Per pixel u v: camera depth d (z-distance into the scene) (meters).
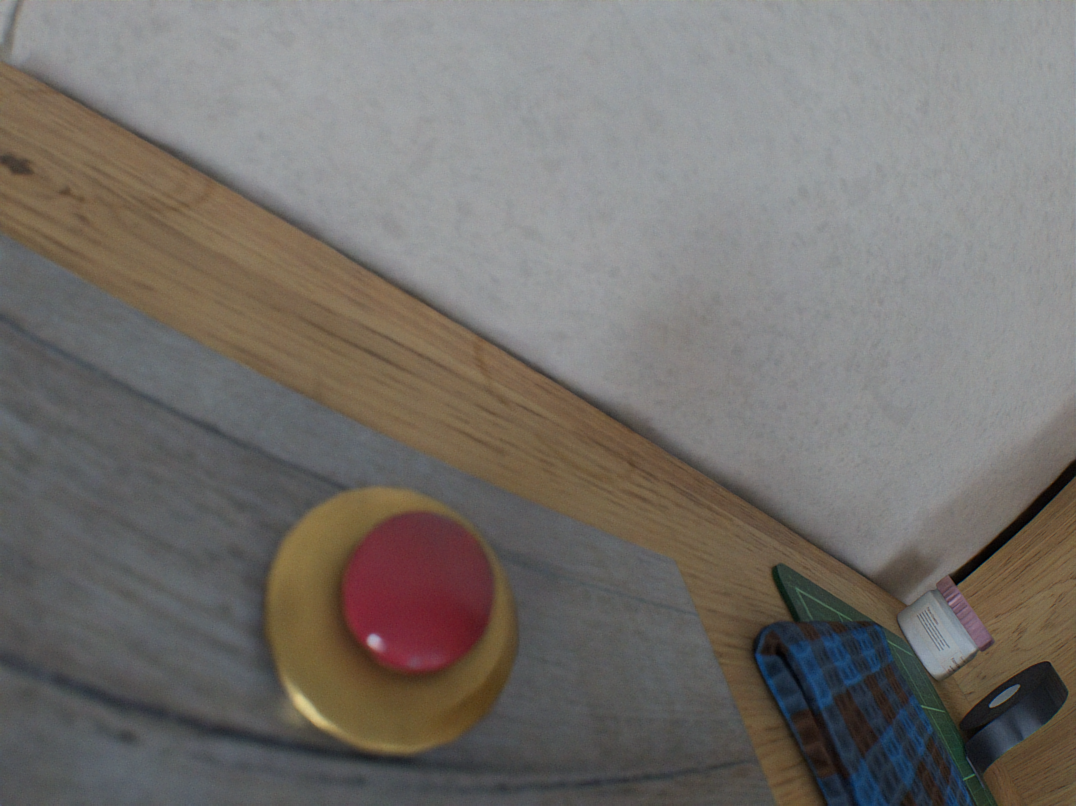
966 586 0.488
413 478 0.090
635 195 0.166
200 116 0.120
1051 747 0.317
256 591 0.053
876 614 0.299
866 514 0.342
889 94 0.152
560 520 0.114
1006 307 0.238
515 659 0.074
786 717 0.113
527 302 0.185
